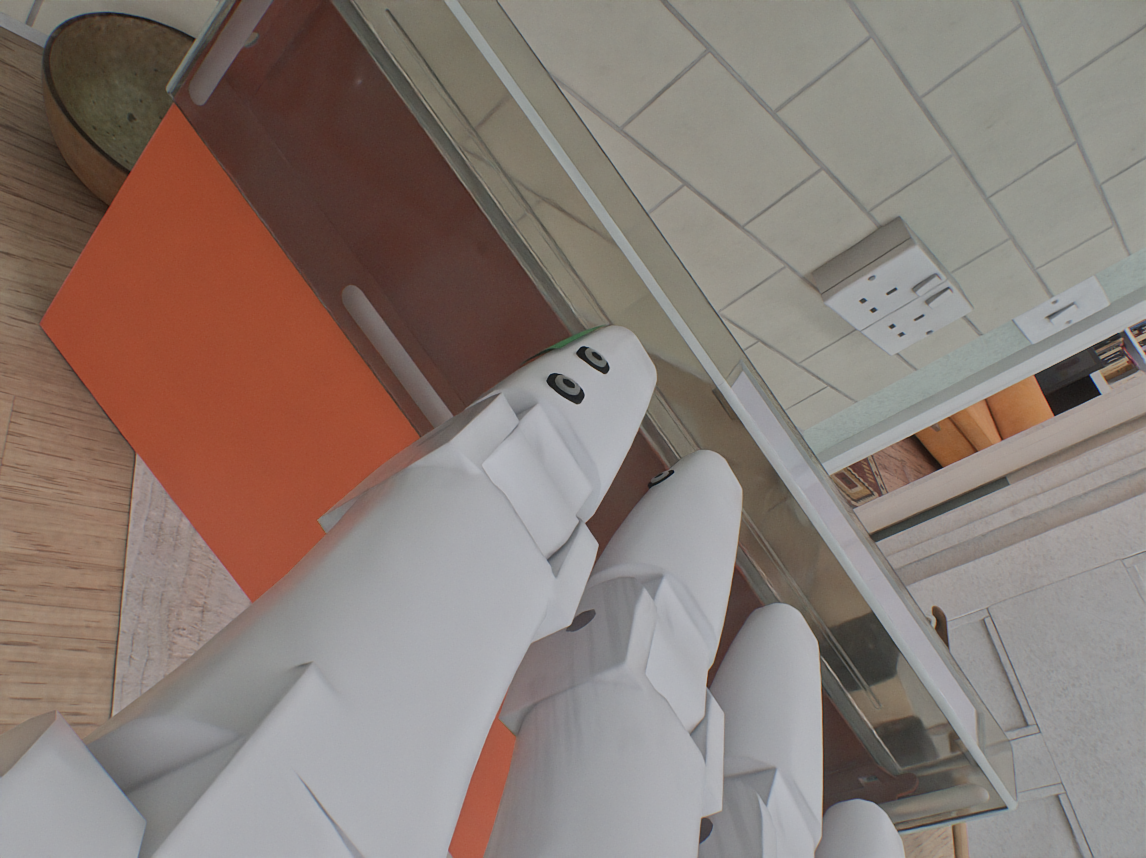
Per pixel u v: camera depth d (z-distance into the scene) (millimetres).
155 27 380
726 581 80
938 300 680
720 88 495
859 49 487
